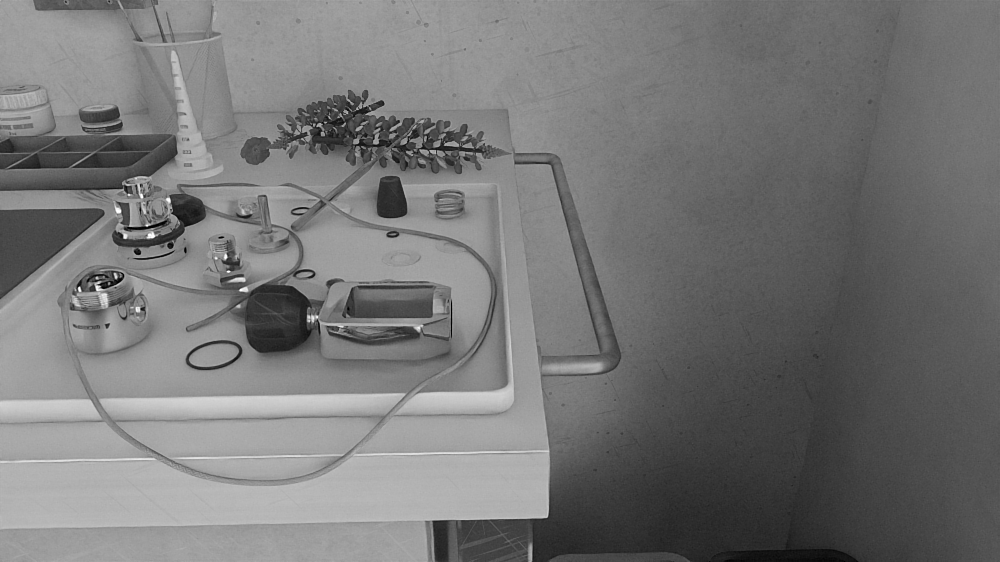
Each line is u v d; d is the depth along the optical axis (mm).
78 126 851
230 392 370
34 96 802
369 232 552
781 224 979
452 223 566
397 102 901
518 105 905
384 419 336
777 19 867
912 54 841
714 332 1049
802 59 887
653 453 1140
